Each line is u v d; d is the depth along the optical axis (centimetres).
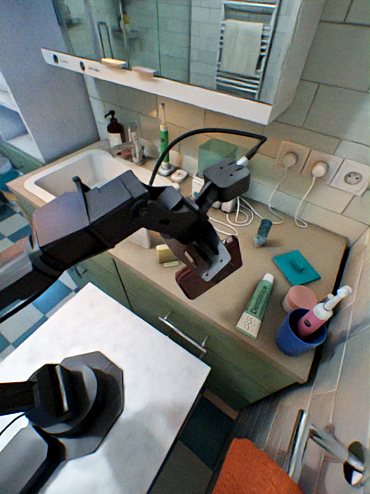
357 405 31.7
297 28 39.0
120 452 48.4
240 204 80.3
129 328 65.7
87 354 59.9
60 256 21.3
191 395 55.6
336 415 35.1
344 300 56.0
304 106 57.7
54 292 148.2
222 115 71.2
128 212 21.0
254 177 78.2
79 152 100.8
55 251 20.6
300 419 28.1
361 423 29.2
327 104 54.9
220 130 27.8
